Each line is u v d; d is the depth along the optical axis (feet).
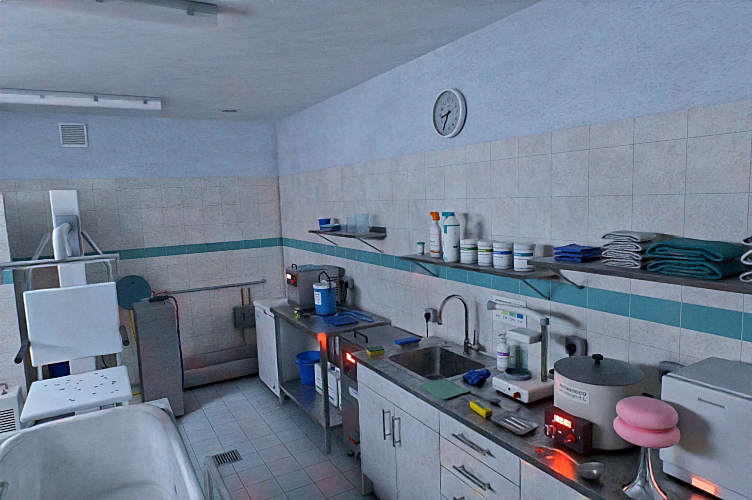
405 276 11.305
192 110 15.062
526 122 7.852
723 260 4.889
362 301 13.289
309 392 13.573
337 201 14.074
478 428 6.365
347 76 11.554
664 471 5.107
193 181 16.807
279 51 9.393
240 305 17.975
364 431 9.592
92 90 11.963
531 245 7.364
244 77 11.273
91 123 15.209
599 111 6.726
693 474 4.850
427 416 7.612
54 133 14.755
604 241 6.797
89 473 8.255
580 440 5.506
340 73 11.247
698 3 5.543
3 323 11.658
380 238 12.140
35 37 8.106
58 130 14.799
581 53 6.884
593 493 4.902
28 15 7.174
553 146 7.394
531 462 5.601
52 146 14.757
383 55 9.933
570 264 6.275
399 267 11.495
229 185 17.422
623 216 6.520
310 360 13.835
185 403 14.761
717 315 5.631
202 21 6.991
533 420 6.469
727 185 5.422
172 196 16.512
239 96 13.304
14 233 14.437
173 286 16.764
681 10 5.704
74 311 7.707
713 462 4.614
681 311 5.978
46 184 14.728
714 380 4.777
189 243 16.908
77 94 12.068
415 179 10.604
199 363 17.238
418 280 10.858
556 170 7.386
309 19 7.772
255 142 17.796
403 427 8.278
